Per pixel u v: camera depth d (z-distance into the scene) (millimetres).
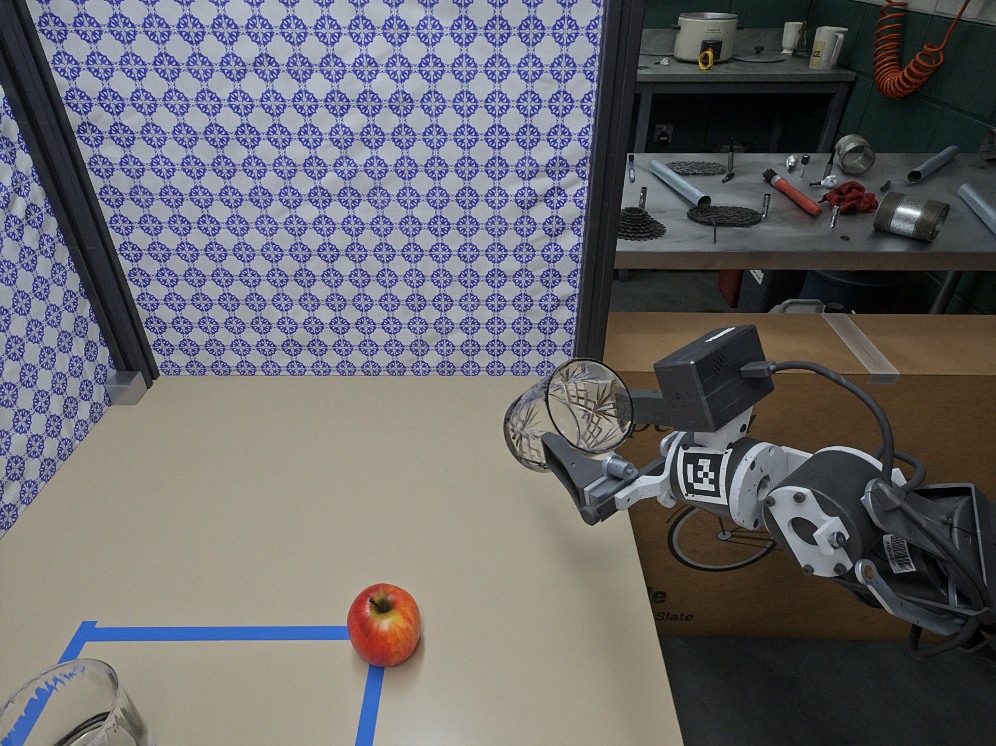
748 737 1301
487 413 943
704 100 3104
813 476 362
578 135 817
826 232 1263
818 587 1378
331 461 857
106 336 940
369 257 911
